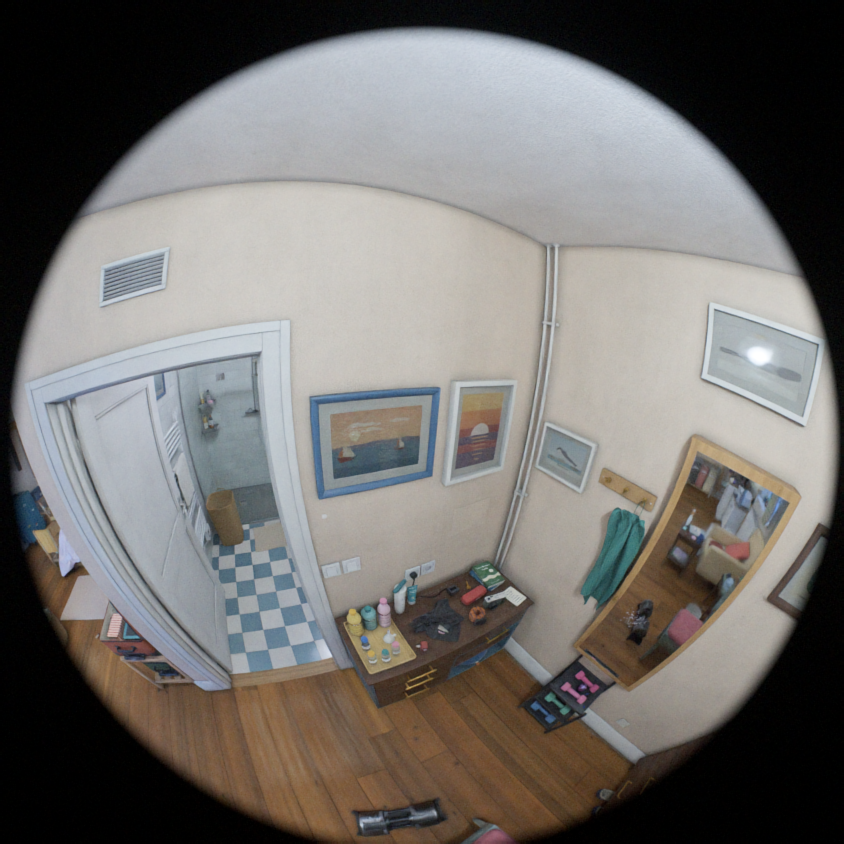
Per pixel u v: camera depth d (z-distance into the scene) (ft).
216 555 7.371
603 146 0.787
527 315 3.782
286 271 2.108
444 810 1.656
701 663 1.557
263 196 1.593
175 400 6.146
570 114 0.610
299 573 3.421
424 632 3.949
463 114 0.848
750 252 0.816
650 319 2.461
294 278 2.181
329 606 3.867
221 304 1.899
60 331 0.799
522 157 1.264
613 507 3.392
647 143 0.553
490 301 3.378
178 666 2.605
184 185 1.009
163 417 5.138
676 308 2.079
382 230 2.371
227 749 1.956
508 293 3.468
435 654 3.539
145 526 2.880
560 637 4.231
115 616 2.269
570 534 4.123
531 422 4.490
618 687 2.772
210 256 1.619
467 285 3.127
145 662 2.379
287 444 2.732
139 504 2.840
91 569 1.483
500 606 4.479
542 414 4.416
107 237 0.794
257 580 6.957
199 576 4.716
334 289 2.430
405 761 2.772
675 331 2.191
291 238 1.974
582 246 2.958
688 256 1.651
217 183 1.226
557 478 4.184
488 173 1.647
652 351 2.562
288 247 2.004
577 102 0.491
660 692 1.982
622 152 0.757
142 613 2.055
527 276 3.516
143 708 1.682
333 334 2.617
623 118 0.460
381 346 2.925
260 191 1.546
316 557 3.474
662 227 1.452
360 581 4.053
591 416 3.606
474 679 4.872
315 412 2.746
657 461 2.731
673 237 1.507
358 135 1.094
